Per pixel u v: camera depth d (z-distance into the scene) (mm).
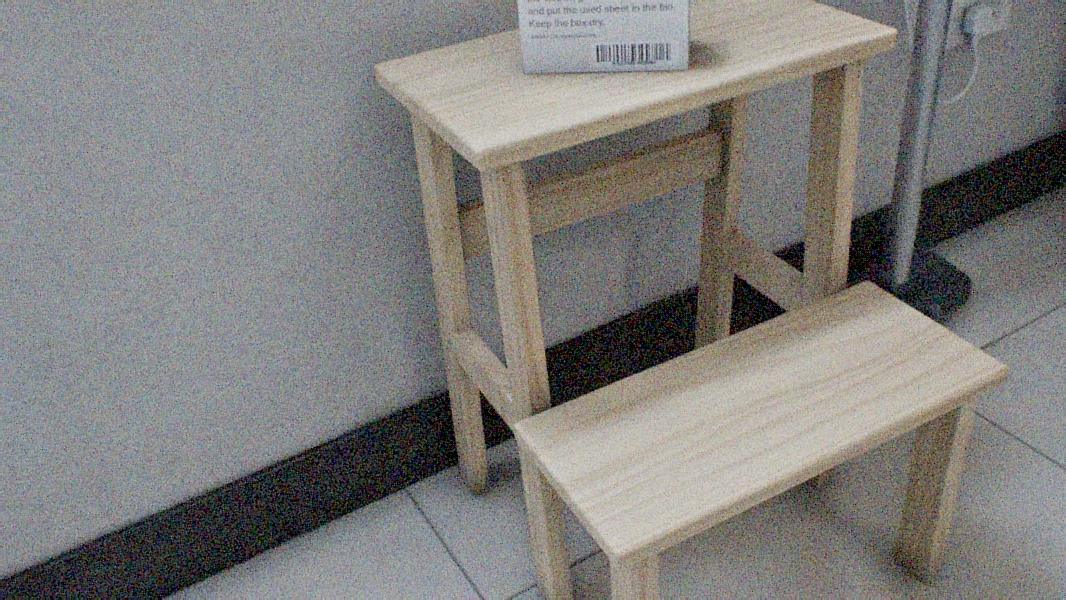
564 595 929
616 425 783
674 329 1217
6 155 744
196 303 879
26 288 796
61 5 718
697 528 701
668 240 1156
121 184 798
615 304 1158
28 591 909
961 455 855
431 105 739
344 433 1032
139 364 876
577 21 748
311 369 975
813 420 771
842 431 758
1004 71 1350
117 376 871
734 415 783
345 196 909
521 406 826
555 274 1087
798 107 1170
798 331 869
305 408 992
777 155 1188
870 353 835
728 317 1133
